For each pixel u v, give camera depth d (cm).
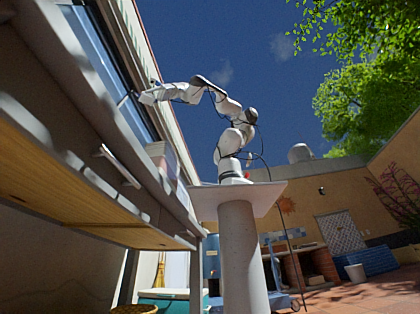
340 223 300.4
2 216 39.3
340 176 381.9
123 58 131.4
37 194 31.7
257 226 336.4
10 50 13.0
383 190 301.7
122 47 125.6
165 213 57.8
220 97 88.2
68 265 59.3
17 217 43.8
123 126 30.2
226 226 50.0
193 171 399.2
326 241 282.8
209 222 359.9
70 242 63.4
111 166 32.0
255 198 55.2
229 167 67.5
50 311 45.9
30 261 44.6
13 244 40.7
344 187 358.1
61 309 50.1
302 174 425.8
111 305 76.7
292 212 343.4
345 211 315.5
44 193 31.3
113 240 75.3
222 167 69.2
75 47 18.0
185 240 75.3
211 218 69.7
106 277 79.6
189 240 82.0
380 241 257.0
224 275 41.2
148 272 125.6
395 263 189.2
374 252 208.4
